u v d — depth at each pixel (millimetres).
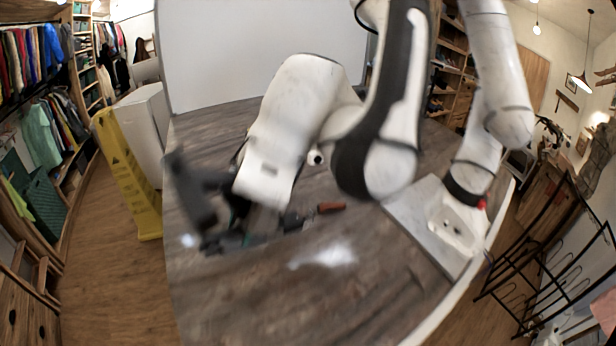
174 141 771
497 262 904
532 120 171
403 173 183
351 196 211
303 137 251
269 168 235
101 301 649
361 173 181
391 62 160
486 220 369
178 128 867
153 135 1201
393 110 171
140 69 2576
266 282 362
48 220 648
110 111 759
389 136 173
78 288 616
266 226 296
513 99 189
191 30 783
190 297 312
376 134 173
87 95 1543
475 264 364
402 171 182
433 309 296
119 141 811
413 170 191
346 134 194
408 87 167
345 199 553
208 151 715
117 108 1013
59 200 882
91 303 594
